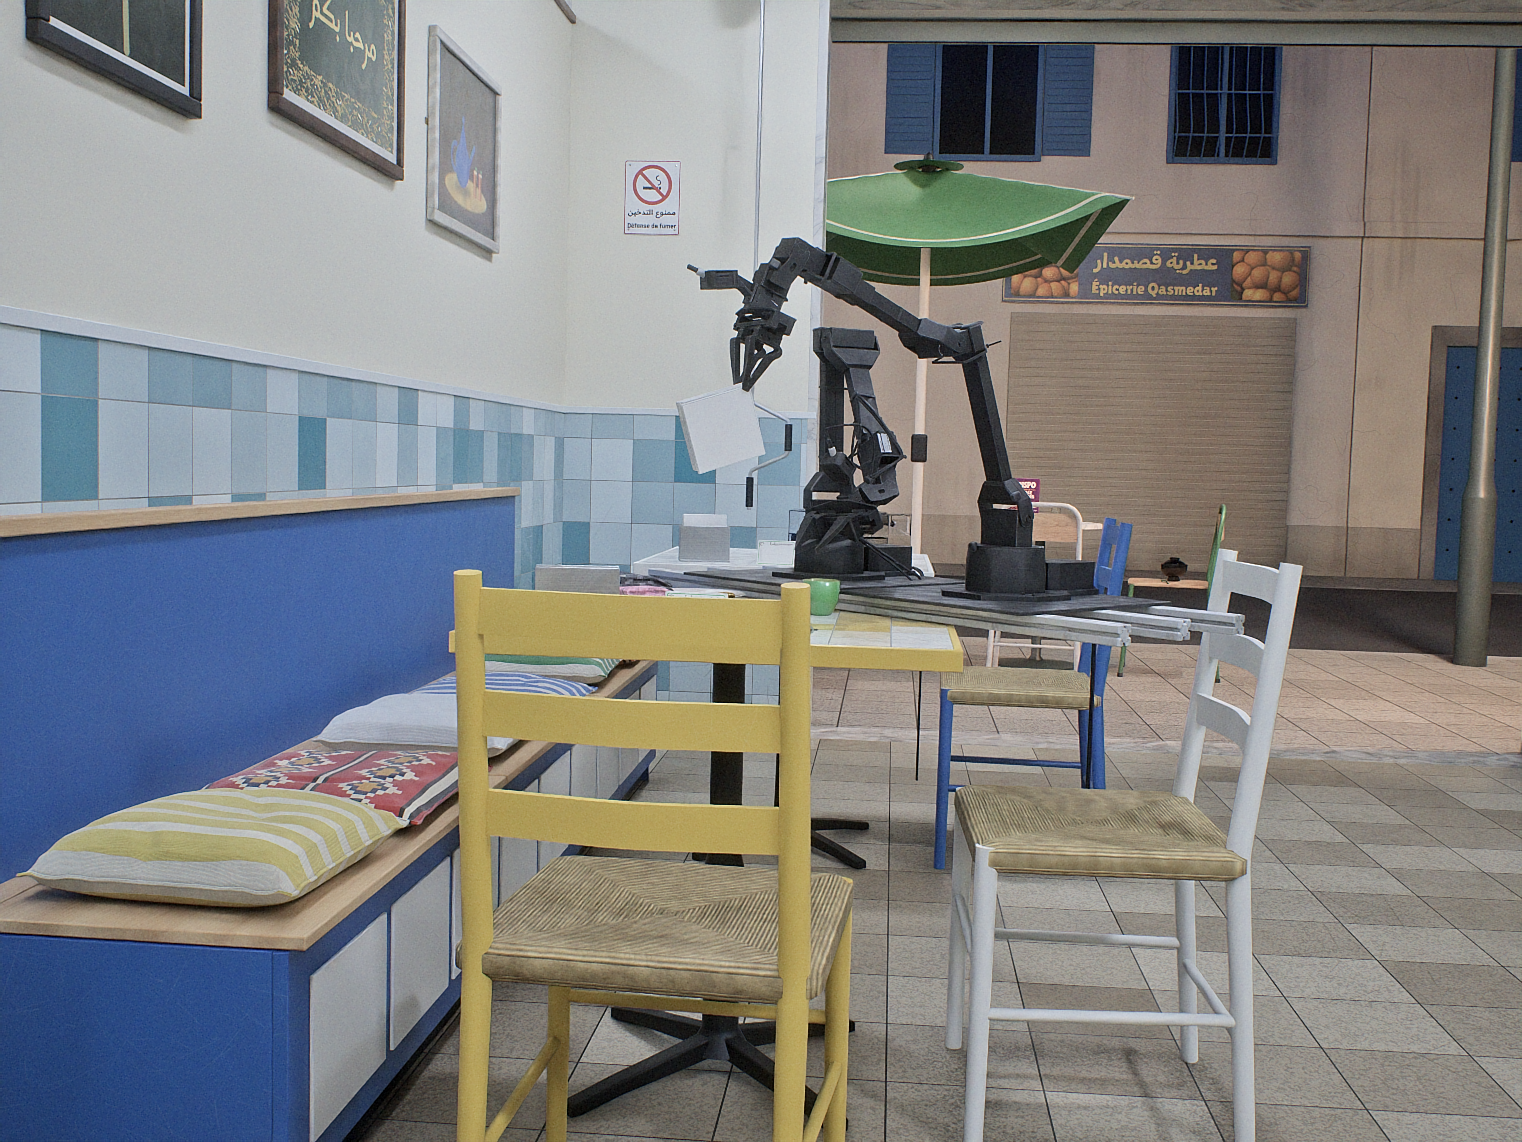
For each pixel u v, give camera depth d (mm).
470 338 4125
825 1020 1940
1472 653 7900
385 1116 2203
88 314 2171
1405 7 5074
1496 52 7748
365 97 3221
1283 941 3149
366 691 3301
